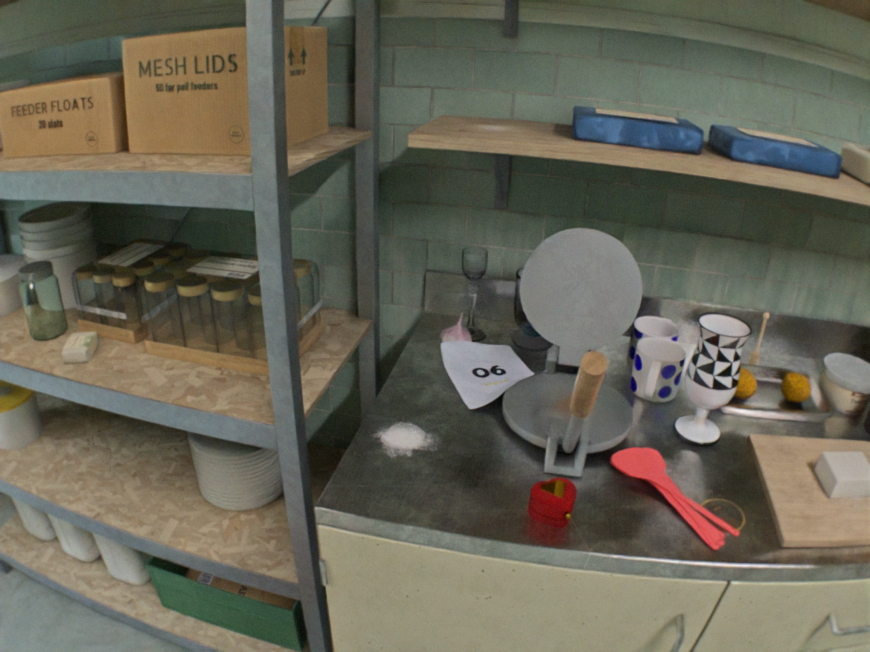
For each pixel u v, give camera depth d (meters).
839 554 0.626
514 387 0.956
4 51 1.254
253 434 0.948
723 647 0.703
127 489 1.293
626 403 0.916
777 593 0.644
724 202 1.053
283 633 1.304
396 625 0.810
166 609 1.392
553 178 1.114
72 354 1.055
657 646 0.723
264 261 0.812
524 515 0.737
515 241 1.181
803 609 0.648
